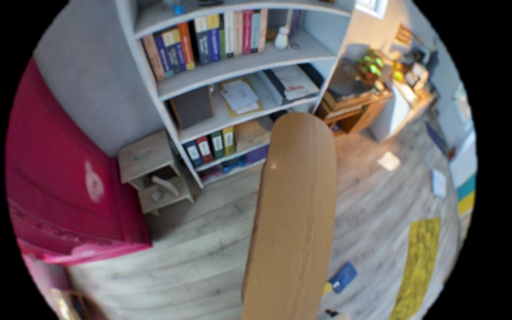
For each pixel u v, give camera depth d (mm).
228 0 423
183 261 1353
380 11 724
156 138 1186
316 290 688
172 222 1471
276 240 787
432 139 1881
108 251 948
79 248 854
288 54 719
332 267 1323
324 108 1106
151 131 1224
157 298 1202
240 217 1499
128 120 1028
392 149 1759
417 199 1511
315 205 844
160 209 1507
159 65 587
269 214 830
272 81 952
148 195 1297
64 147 609
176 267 1330
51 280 691
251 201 1548
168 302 1197
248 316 647
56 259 806
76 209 601
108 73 676
